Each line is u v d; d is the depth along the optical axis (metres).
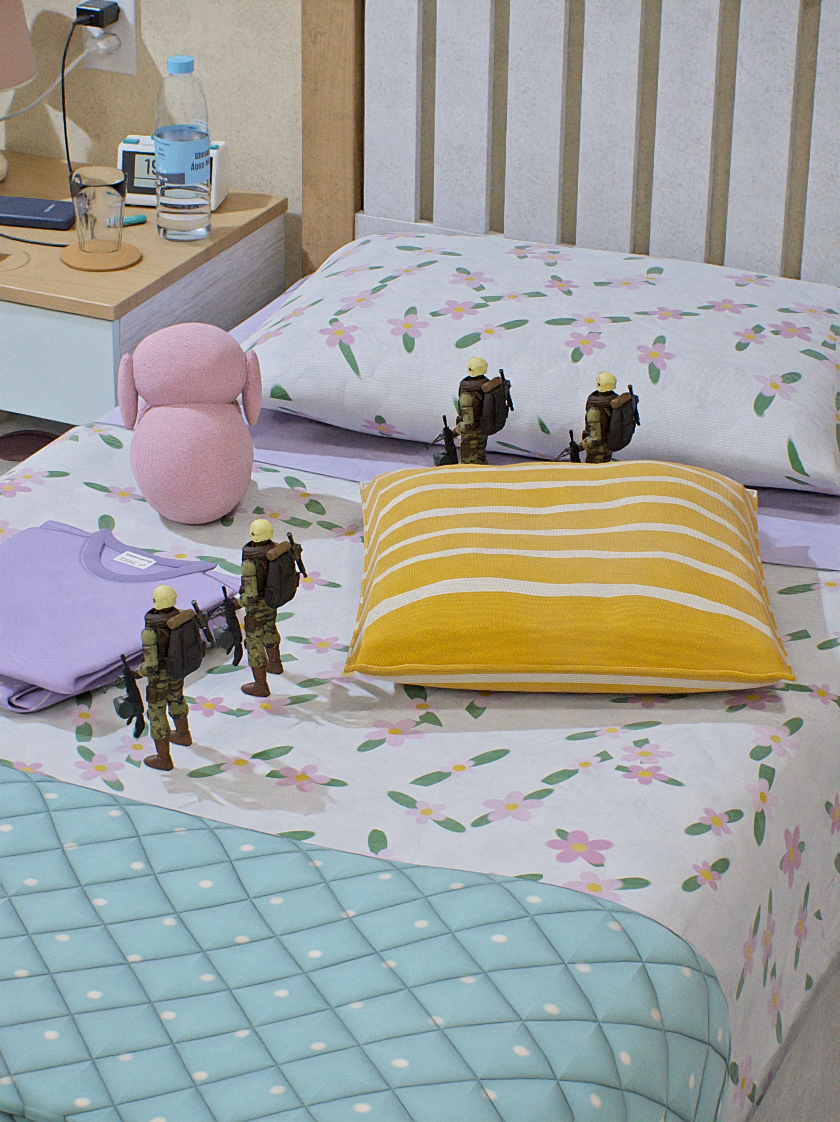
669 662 2.465
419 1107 1.898
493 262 3.176
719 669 2.463
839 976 2.614
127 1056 1.972
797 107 3.230
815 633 2.618
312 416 2.991
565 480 2.680
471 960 2.055
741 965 2.290
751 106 3.219
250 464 2.818
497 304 3.056
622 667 2.466
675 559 2.533
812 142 3.205
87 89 3.616
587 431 2.811
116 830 2.250
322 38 3.407
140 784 2.380
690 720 2.472
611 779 2.369
